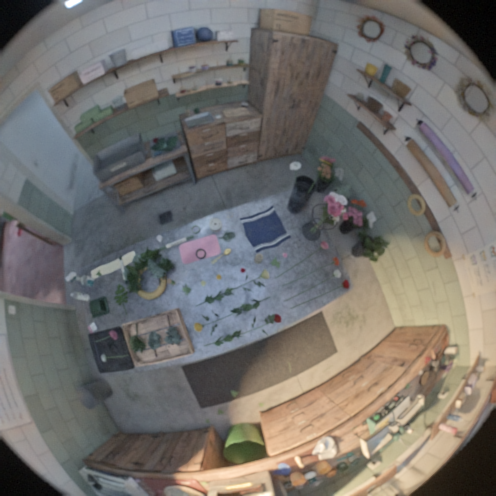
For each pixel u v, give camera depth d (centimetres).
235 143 210.2
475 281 59.4
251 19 88.0
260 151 238.8
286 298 111.0
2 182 81.0
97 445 75.7
